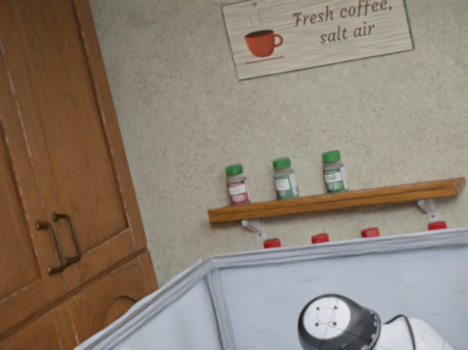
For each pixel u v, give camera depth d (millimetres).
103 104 2517
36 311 2208
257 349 2358
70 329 2299
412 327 1649
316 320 1632
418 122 2337
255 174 2523
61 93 2382
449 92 2294
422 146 2345
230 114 2513
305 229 2504
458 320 2175
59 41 2400
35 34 2326
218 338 2359
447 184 2253
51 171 2325
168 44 2536
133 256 2575
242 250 2584
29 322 2199
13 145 2210
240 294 2341
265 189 2522
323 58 2374
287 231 2524
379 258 2202
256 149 2507
